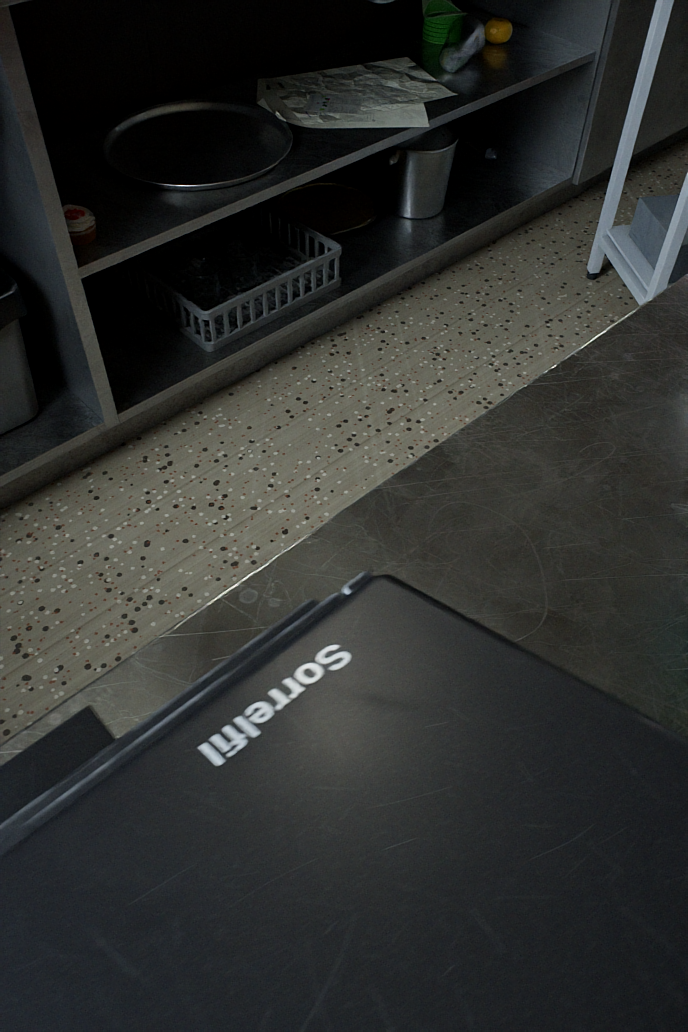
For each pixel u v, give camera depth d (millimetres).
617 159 1971
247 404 1863
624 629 398
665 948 151
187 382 1735
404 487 459
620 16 2025
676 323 564
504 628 398
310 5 1972
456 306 2122
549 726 196
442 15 2036
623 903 159
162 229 1496
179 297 1749
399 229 2132
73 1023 162
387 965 159
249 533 1610
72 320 1470
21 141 1226
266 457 1750
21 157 1258
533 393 514
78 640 1445
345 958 161
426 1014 150
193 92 1888
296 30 1984
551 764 187
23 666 1409
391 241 2093
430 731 202
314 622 244
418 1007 152
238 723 216
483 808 182
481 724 200
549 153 2349
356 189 2222
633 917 157
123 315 1873
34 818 235
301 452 1761
